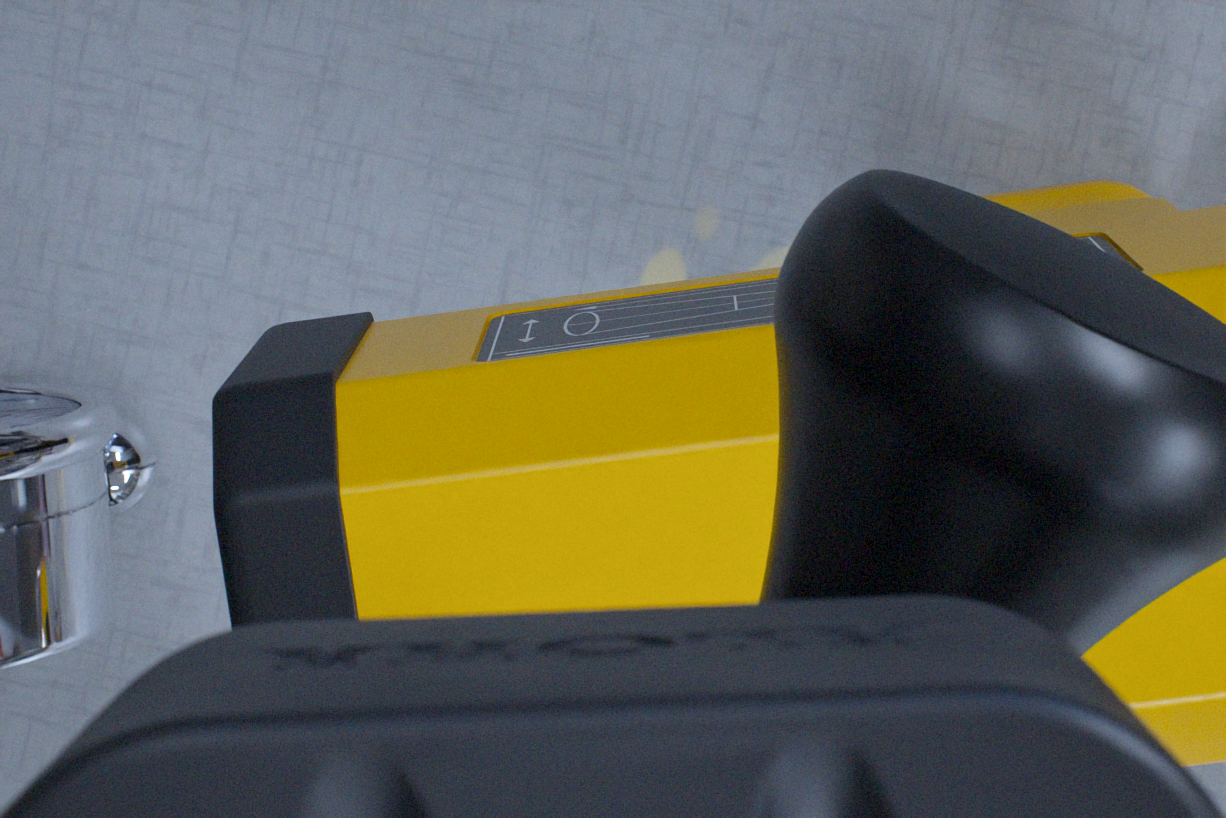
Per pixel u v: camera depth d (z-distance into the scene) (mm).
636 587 363
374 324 414
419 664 122
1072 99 543
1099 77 543
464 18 541
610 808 112
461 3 541
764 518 362
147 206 545
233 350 549
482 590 363
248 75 542
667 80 543
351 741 112
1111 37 542
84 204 545
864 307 252
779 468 269
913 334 249
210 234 546
